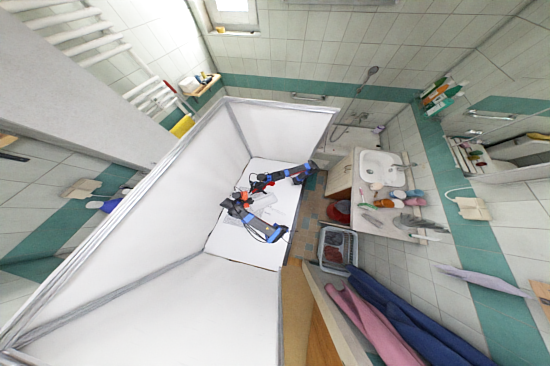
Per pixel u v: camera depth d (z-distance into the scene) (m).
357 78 1.138
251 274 0.714
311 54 1.038
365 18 0.808
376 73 1.074
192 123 1.122
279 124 0.728
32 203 0.562
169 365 0.270
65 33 0.481
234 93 1.553
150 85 0.833
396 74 1.054
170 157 0.429
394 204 0.832
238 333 0.373
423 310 0.698
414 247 0.835
